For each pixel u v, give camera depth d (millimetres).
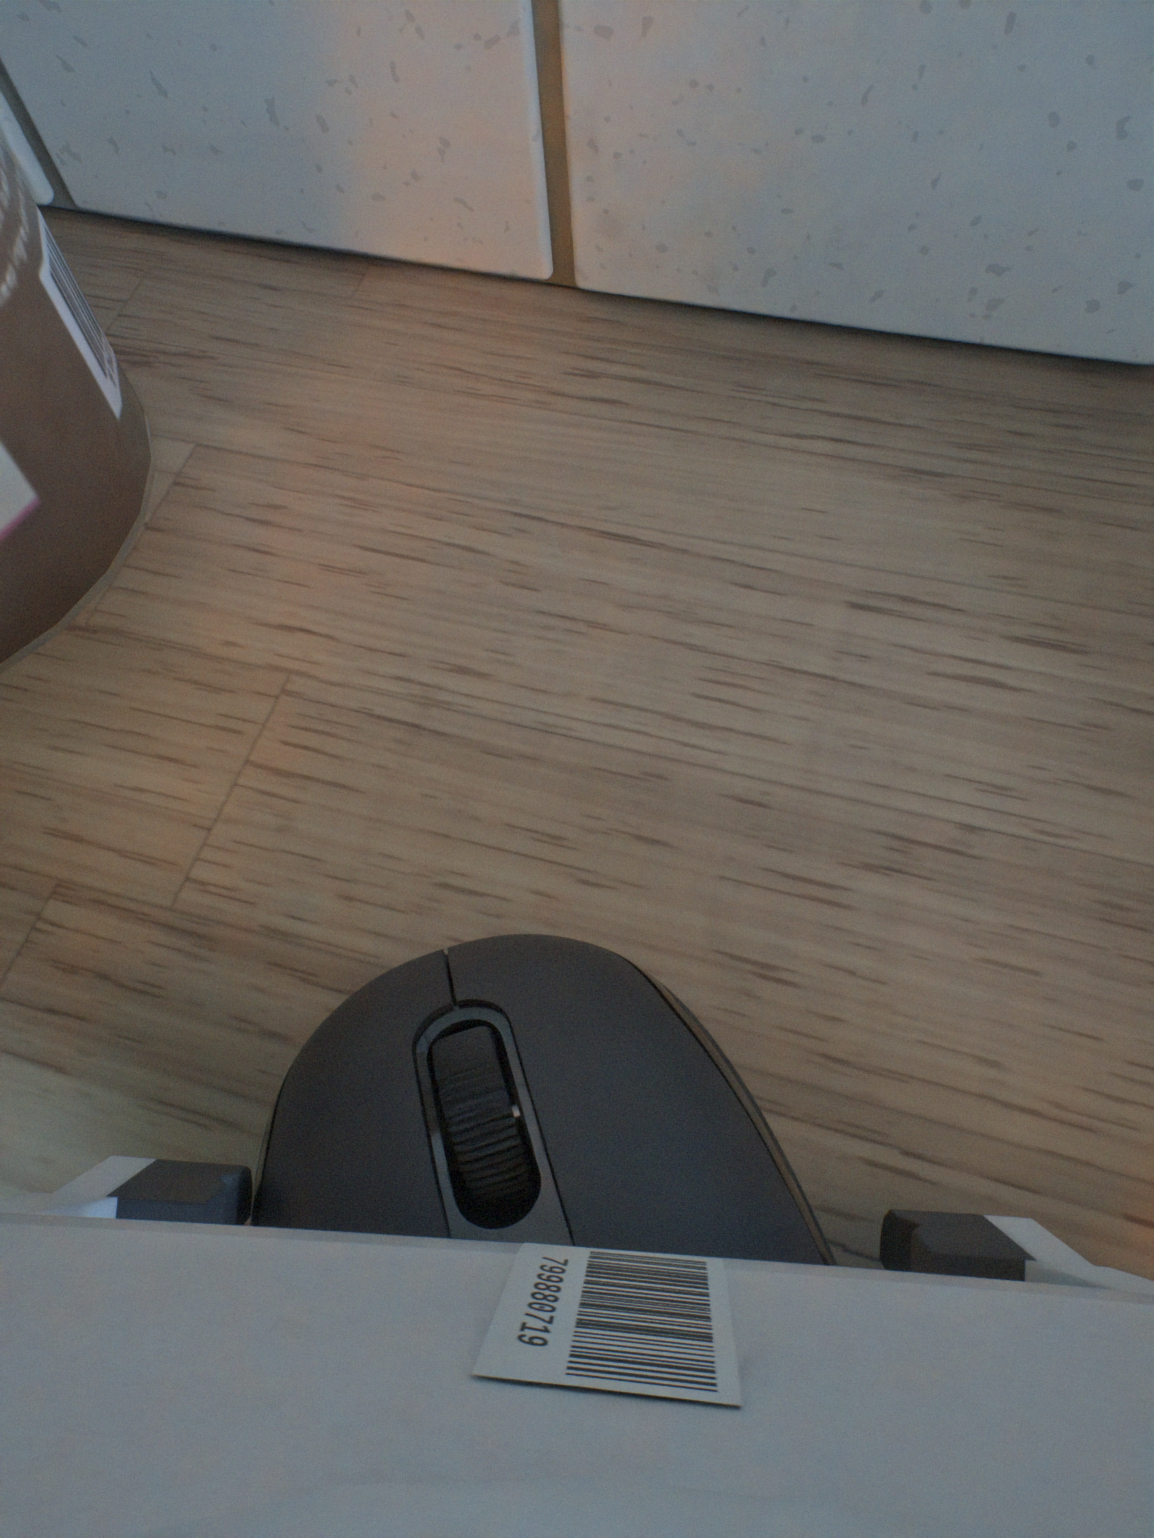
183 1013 156
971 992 149
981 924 153
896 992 150
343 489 199
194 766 174
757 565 185
